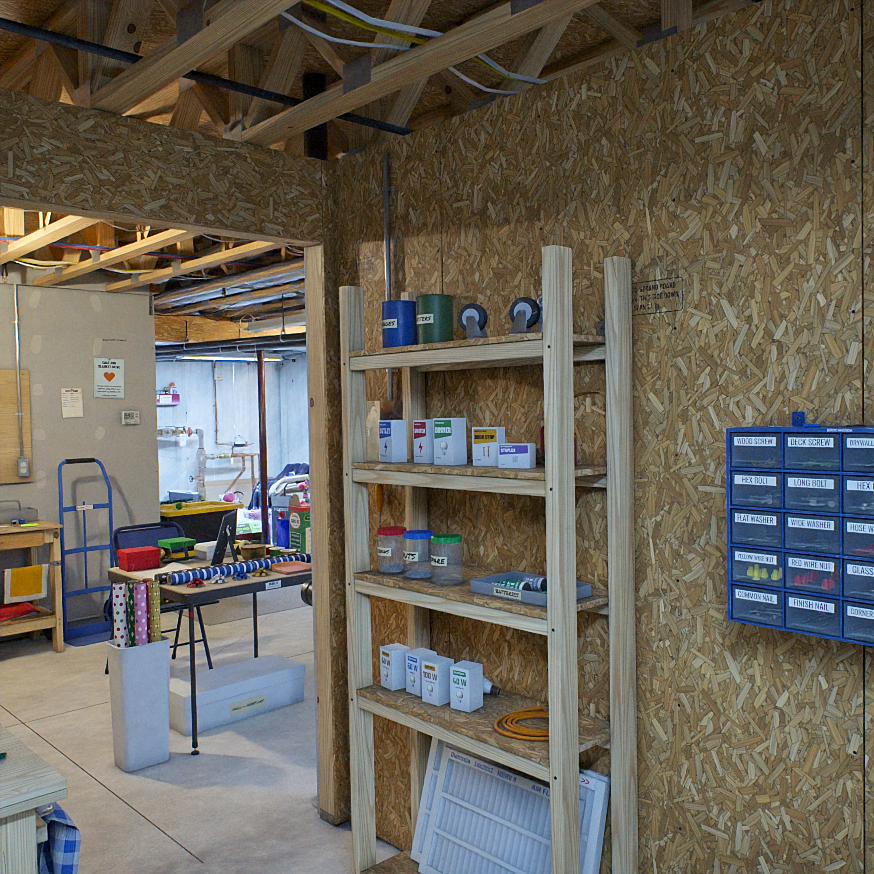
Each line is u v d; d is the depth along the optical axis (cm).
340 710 303.6
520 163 236.4
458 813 247.2
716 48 192.9
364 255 288.1
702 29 195.2
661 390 206.5
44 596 522.2
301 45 262.4
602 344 213.4
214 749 376.3
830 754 180.0
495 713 228.2
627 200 211.5
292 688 433.2
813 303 179.1
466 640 258.9
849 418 174.7
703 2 262.5
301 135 342.0
